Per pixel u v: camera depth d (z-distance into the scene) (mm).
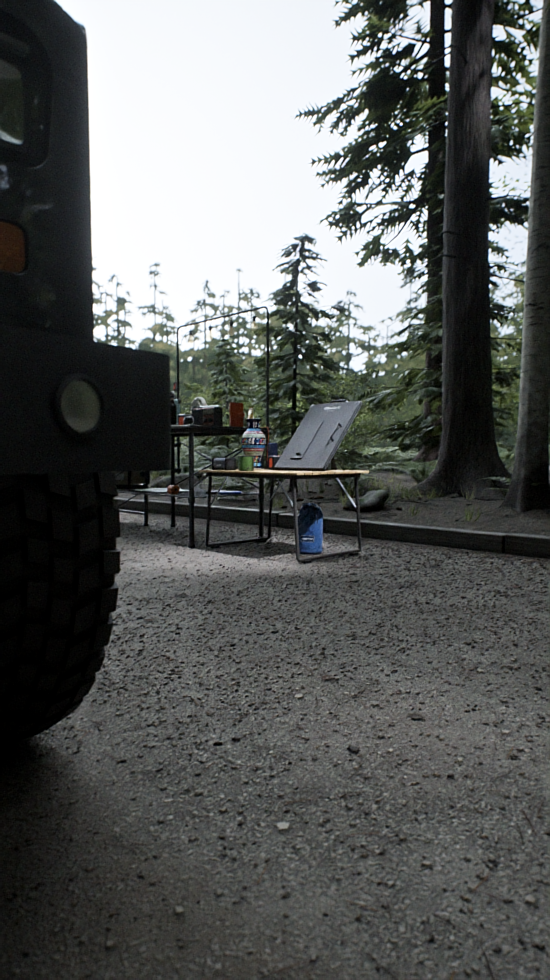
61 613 964
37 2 721
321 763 1156
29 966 705
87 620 1000
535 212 5051
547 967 706
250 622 2103
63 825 966
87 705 1422
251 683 1555
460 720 1345
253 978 688
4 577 893
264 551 3676
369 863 877
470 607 2337
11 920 773
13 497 913
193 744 1230
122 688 1524
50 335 577
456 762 1160
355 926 762
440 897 812
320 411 3696
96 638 1030
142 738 1249
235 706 1415
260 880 842
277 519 4896
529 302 5093
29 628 935
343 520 4426
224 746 1222
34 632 943
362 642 1897
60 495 954
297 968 701
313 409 3751
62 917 777
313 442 3540
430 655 1777
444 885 834
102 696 1474
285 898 808
